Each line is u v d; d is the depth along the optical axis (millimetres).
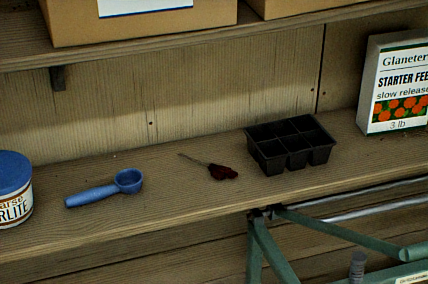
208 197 1583
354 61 1787
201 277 2026
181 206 1559
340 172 1653
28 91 1554
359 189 1825
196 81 1673
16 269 1797
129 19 1274
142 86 1635
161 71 1628
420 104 1741
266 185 1616
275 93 1765
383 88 1686
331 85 1807
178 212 1544
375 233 2155
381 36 1661
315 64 1754
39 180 1624
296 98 1795
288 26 1373
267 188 1608
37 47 1270
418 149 1721
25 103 1568
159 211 1546
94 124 1652
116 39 1289
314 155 1646
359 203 2057
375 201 2073
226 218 1925
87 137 1666
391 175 1670
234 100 1738
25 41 1286
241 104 1751
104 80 1596
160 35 1310
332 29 1712
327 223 1496
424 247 1223
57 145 1653
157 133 1721
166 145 1730
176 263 1962
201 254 1973
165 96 1669
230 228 1951
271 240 1720
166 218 1530
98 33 1273
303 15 1373
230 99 1732
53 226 1508
